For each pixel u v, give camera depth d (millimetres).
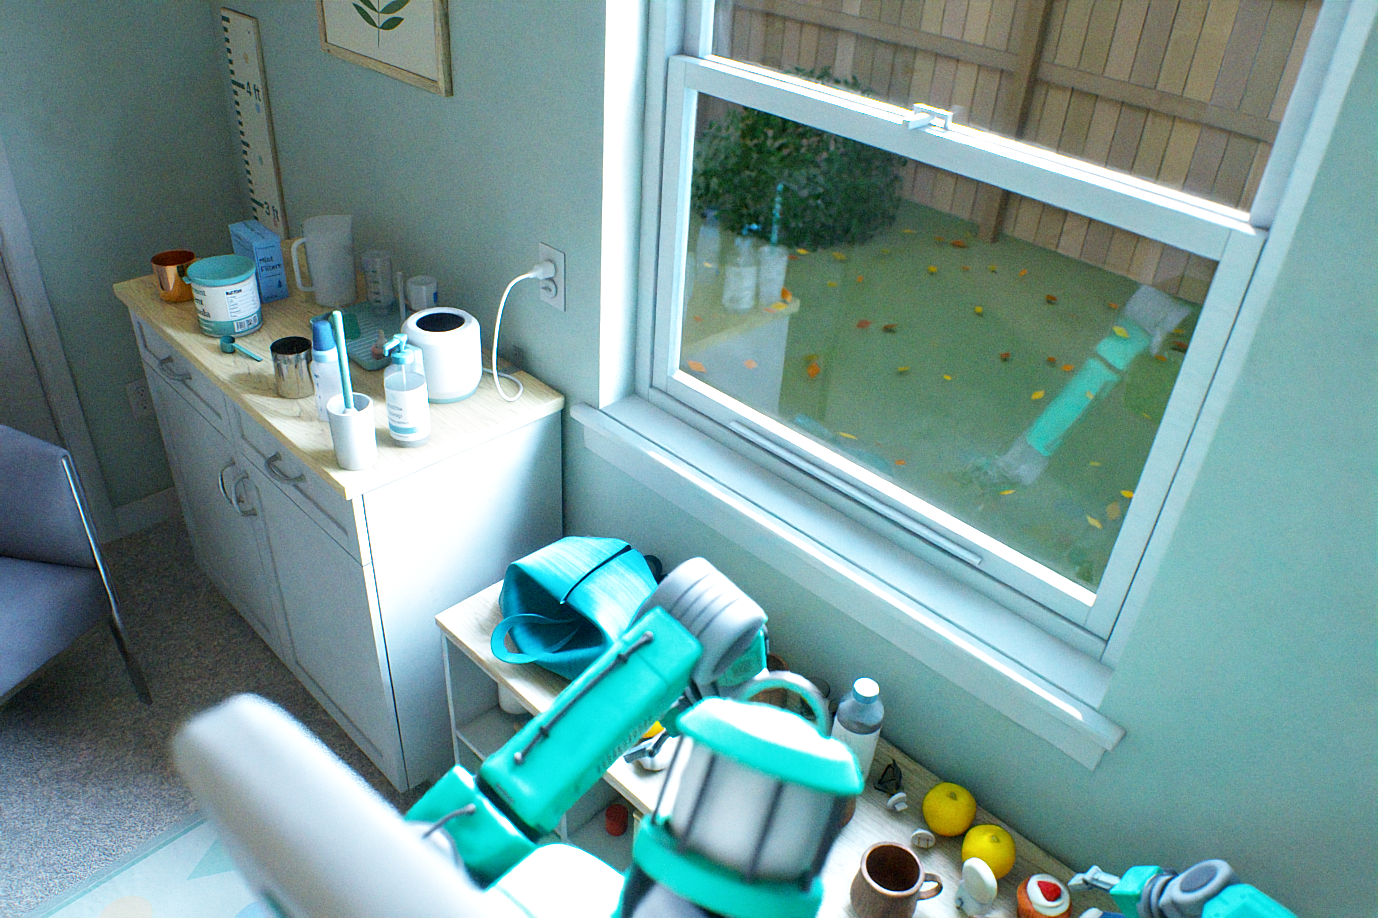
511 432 1856
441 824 885
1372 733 1065
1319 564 1042
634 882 664
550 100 1637
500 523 1944
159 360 2189
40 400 2568
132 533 2856
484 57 1716
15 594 1971
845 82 5438
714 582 1022
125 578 2698
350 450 1627
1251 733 1171
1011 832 1486
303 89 2213
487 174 1838
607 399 1869
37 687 2356
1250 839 1224
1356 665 1051
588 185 1651
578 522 2067
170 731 2285
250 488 2035
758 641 1154
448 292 2091
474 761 1993
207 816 504
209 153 2562
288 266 2301
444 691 2044
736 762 637
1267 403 1021
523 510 1976
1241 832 1230
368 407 1611
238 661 2482
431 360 1782
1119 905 1162
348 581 1841
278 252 2105
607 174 1621
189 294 2119
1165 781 1285
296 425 1753
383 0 1844
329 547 1824
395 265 2209
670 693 991
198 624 2577
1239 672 1154
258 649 2522
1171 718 1244
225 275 1945
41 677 2383
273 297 2143
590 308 1771
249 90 2380
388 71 1910
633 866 677
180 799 2136
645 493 1862
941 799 1447
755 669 1275
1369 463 970
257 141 2451
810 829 655
